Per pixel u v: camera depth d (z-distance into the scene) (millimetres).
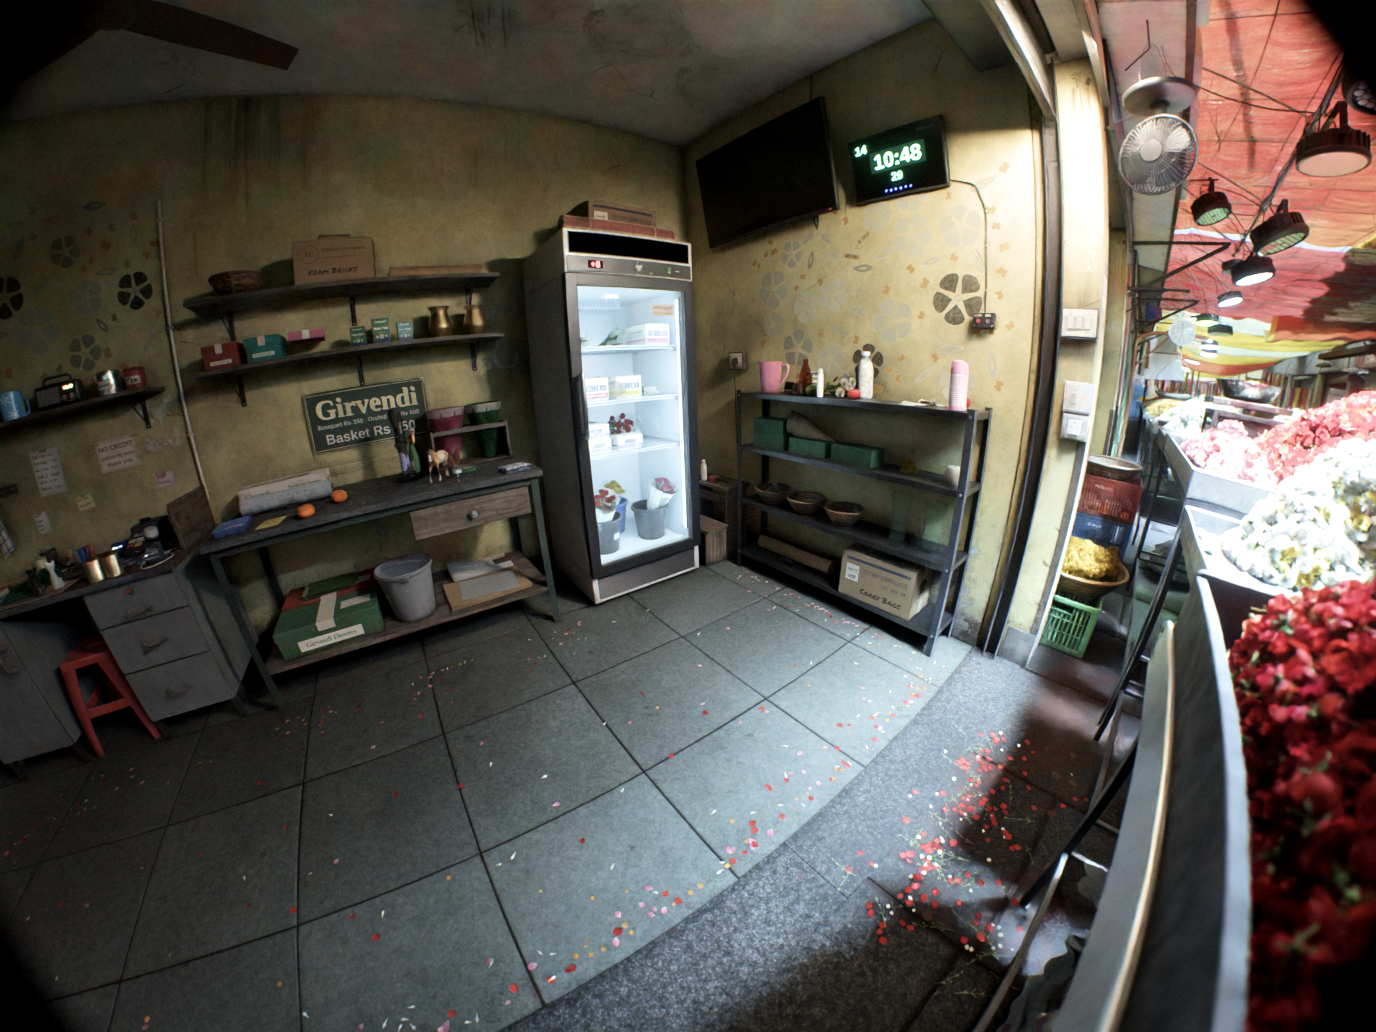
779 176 1866
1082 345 1172
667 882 943
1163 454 1753
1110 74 892
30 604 719
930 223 1479
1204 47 655
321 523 1385
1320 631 210
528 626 2135
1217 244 1644
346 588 1804
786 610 2210
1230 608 416
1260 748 201
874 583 1941
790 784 1225
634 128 2177
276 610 1783
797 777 1248
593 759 1348
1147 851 226
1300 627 220
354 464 1902
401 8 940
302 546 1818
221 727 1263
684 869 978
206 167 1073
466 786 1209
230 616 1478
